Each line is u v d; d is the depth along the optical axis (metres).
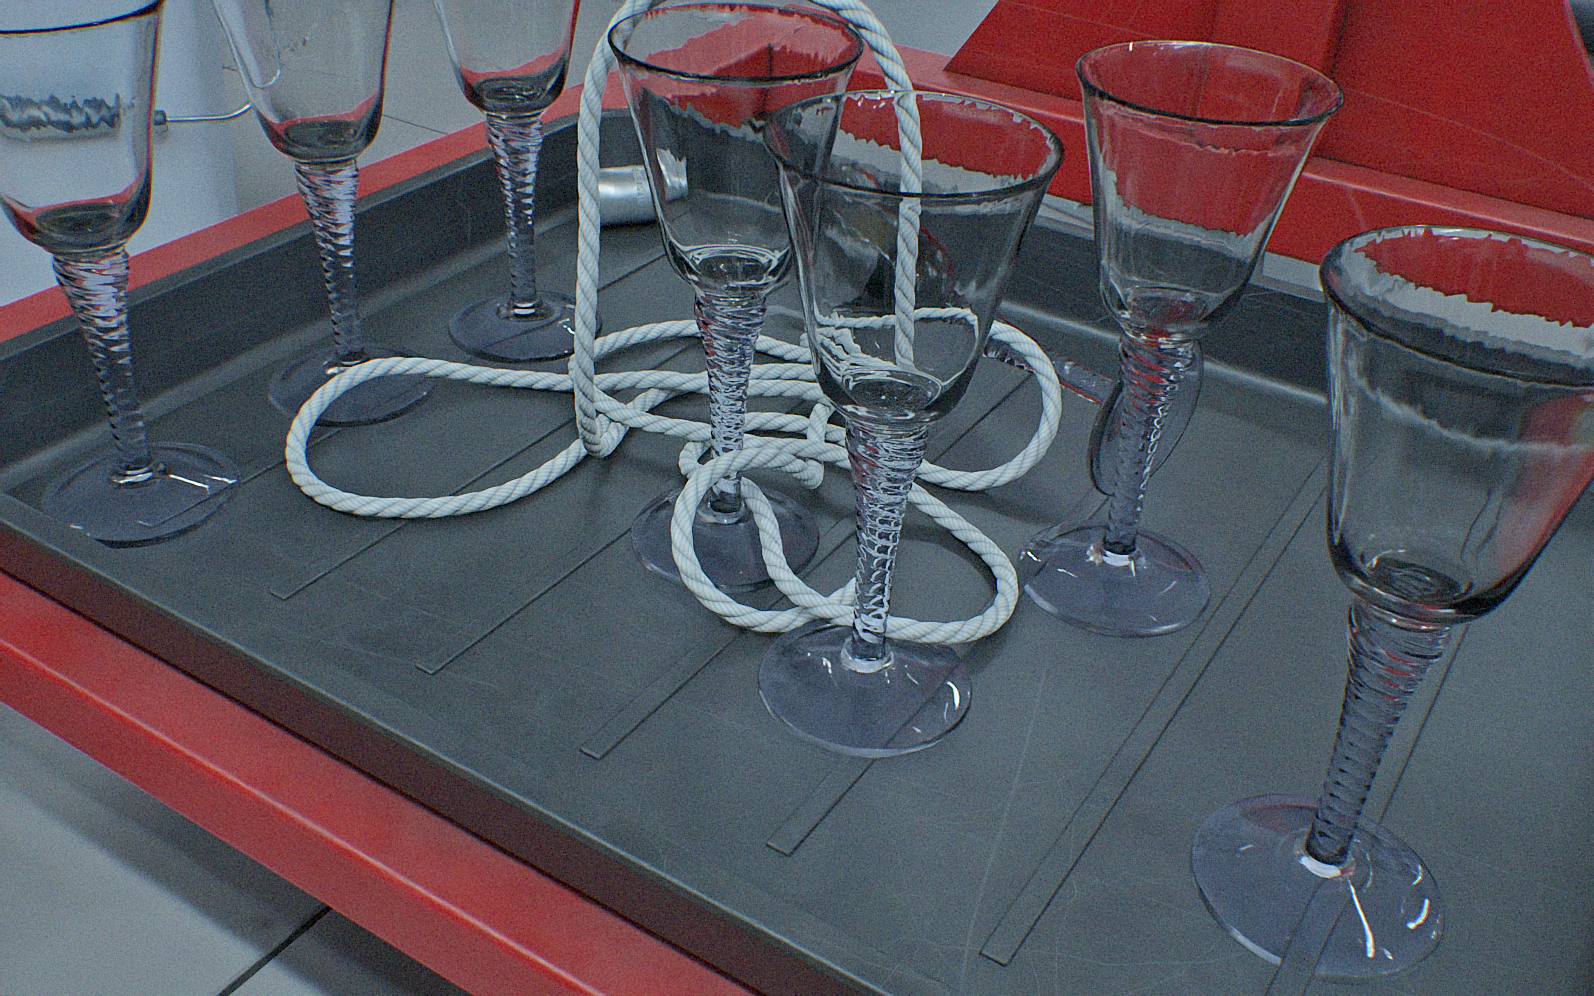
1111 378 0.650
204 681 0.468
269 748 0.445
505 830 0.402
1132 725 0.464
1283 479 0.587
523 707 0.459
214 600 0.496
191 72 0.921
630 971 0.383
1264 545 0.546
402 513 0.533
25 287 0.964
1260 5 0.797
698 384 0.607
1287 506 0.571
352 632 0.485
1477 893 0.412
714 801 0.429
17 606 0.495
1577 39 0.749
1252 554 0.543
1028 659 0.488
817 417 0.586
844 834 0.421
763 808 0.428
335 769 0.439
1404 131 0.811
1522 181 0.791
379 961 0.619
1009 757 0.449
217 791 0.440
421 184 0.690
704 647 0.484
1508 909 0.408
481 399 0.612
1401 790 0.445
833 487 0.569
